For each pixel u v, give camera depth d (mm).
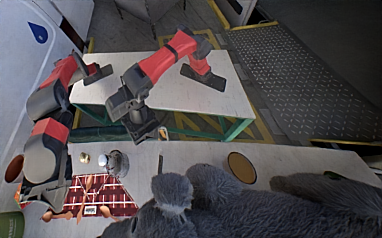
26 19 1278
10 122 1031
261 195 351
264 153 587
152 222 269
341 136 1117
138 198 593
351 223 302
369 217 304
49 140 320
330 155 559
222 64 837
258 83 1391
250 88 1386
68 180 373
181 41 475
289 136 1159
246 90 1384
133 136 483
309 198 355
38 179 301
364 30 1494
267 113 1258
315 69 1372
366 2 1650
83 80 986
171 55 457
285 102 1274
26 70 1195
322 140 1090
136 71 454
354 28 1521
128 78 448
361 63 1346
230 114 696
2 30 1085
